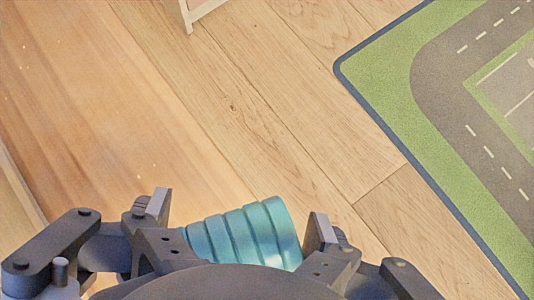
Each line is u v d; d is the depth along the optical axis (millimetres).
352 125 1271
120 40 464
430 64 1313
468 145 1257
